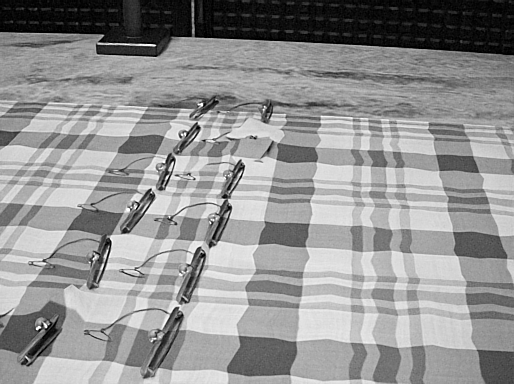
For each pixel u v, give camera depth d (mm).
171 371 336
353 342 356
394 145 556
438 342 356
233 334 360
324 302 384
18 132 569
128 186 493
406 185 500
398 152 545
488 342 356
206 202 475
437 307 381
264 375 335
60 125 581
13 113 602
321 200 480
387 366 341
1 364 337
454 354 348
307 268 411
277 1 2294
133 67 707
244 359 344
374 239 439
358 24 2294
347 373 337
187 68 705
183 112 606
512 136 576
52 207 467
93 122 587
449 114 615
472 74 706
